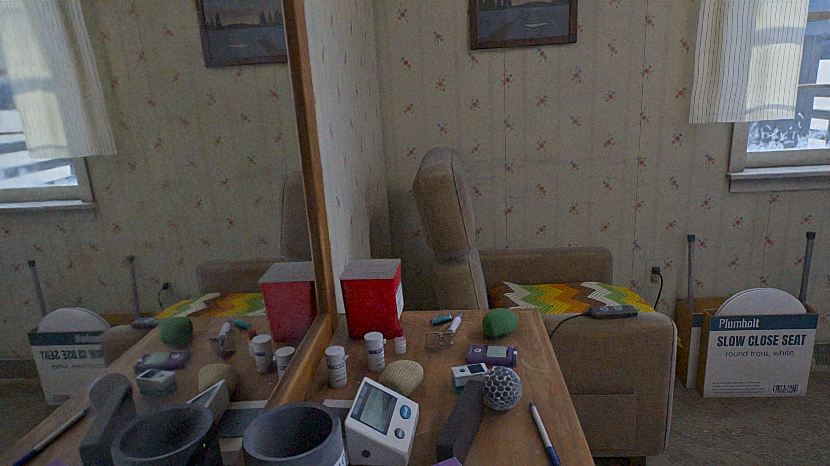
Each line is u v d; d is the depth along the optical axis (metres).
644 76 2.067
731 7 1.903
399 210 2.286
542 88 2.106
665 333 1.507
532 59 2.079
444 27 2.068
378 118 2.104
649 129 2.121
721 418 2.033
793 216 2.177
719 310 2.090
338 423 0.593
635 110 2.105
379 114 2.136
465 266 1.642
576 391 1.569
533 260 2.145
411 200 2.270
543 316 1.563
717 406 2.106
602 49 2.051
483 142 2.181
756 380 2.127
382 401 0.787
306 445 0.647
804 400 2.109
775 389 2.133
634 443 1.609
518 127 2.155
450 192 1.546
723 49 1.945
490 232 2.286
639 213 2.218
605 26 2.027
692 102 2.011
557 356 1.543
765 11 1.904
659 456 1.856
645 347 1.518
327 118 1.273
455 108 2.151
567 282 2.153
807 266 2.117
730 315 2.062
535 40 2.033
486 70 2.102
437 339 1.006
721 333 2.082
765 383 2.128
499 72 2.101
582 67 2.074
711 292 2.292
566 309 1.833
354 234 1.543
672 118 2.104
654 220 2.222
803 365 2.096
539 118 2.139
